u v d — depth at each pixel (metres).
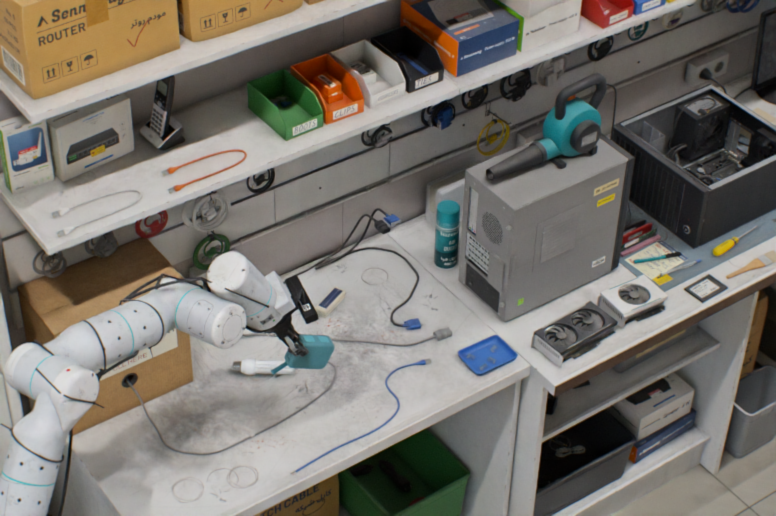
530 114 4.468
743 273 4.272
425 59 3.841
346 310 4.122
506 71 3.857
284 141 3.602
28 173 3.419
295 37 3.794
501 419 4.169
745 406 4.940
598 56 4.430
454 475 4.466
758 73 4.783
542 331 4.012
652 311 4.137
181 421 3.796
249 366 3.897
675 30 4.662
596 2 3.994
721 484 4.835
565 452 4.730
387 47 3.870
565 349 3.961
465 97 4.259
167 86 3.499
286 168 3.993
